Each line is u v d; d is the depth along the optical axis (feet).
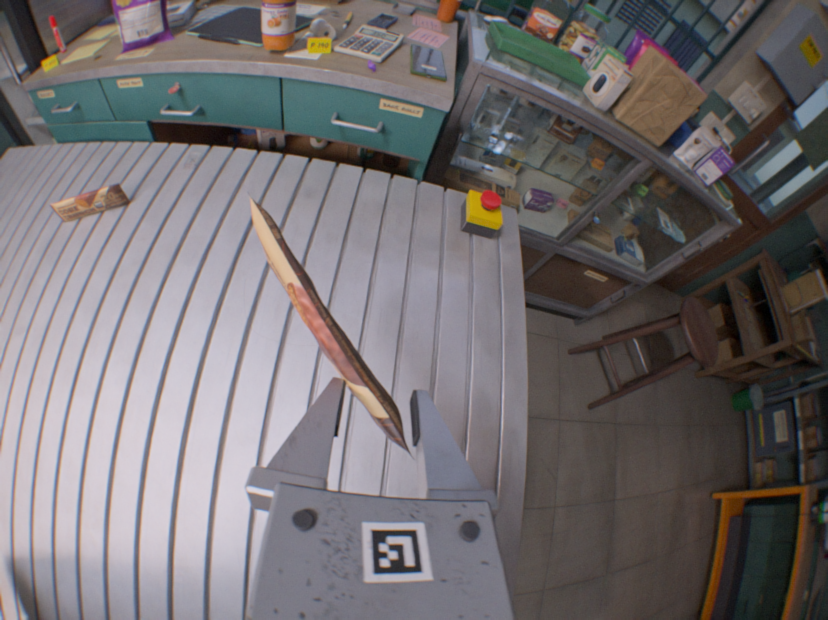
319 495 0.264
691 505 4.315
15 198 1.243
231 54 1.463
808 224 3.053
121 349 1.241
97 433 1.052
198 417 1.252
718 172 1.950
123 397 1.166
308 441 0.404
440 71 1.755
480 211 1.895
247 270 1.581
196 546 1.016
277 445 1.307
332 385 0.518
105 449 1.040
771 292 3.899
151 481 1.068
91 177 1.527
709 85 2.238
